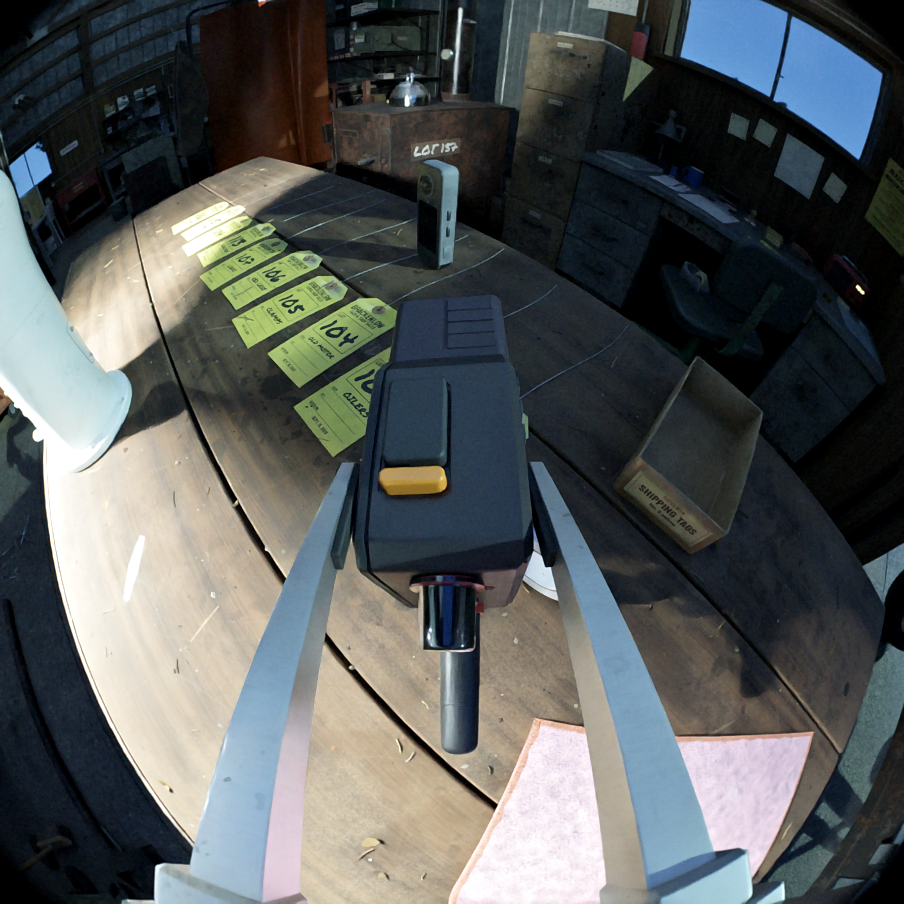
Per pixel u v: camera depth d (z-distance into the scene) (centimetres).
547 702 18.8
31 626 70.4
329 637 22.3
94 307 37.6
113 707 14.6
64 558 19.6
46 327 15.8
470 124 132.4
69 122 153.3
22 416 122.7
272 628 5.4
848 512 85.1
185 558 21.6
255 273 38.5
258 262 39.9
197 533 22.7
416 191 148.7
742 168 104.3
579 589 6.3
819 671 17.4
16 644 60.5
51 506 21.7
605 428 29.1
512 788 15.5
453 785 15.9
